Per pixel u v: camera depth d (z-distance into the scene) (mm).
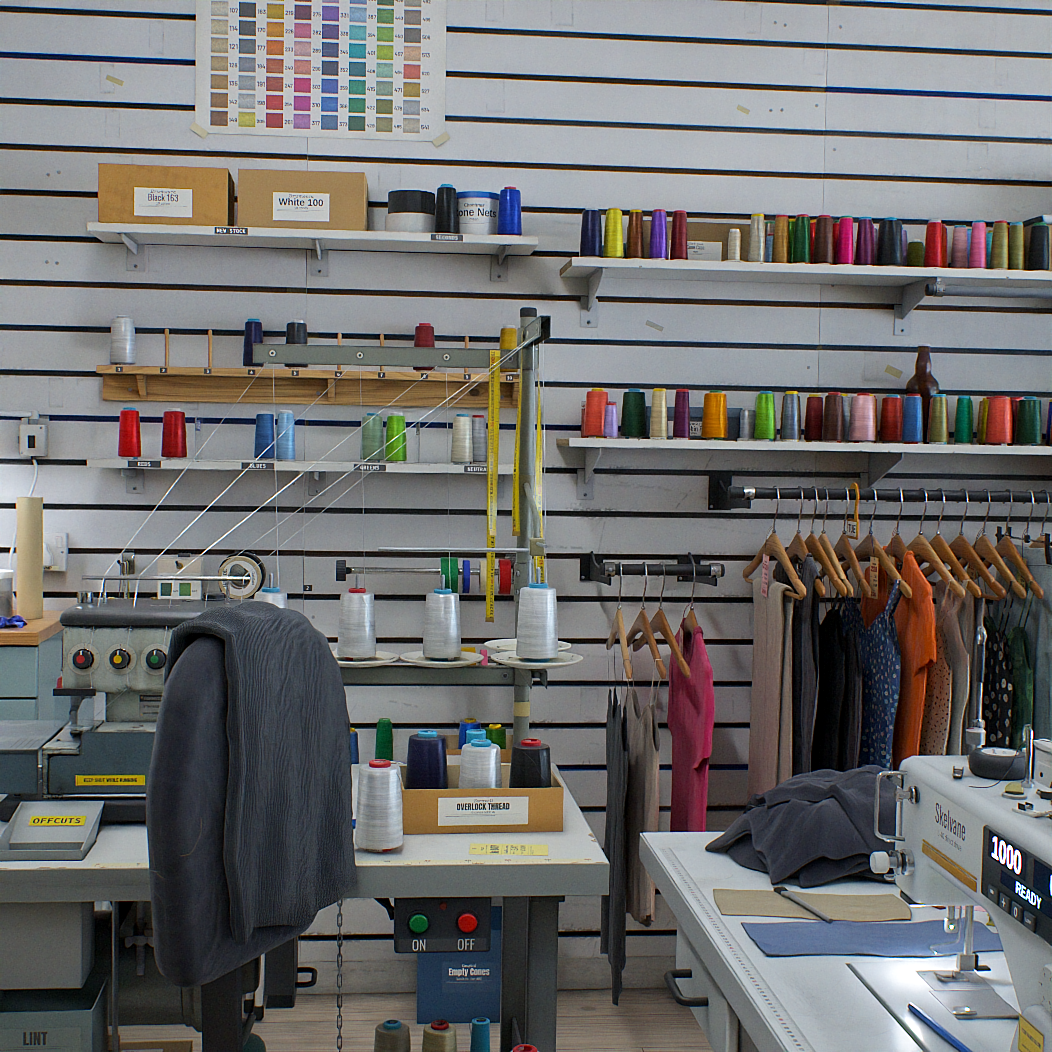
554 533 3507
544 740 3533
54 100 3342
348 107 3402
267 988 2093
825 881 1843
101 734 1987
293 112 3391
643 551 3531
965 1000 1465
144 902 2113
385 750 3431
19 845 1908
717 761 3578
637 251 3281
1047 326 3595
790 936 1651
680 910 1808
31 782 1976
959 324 3574
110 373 3303
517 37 3433
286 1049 3195
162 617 2028
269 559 3446
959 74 3539
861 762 3306
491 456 2346
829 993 1485
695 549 3543
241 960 1628
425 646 2357
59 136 3347
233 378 3399
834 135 3518
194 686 1538
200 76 3366
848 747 3184
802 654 3185
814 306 3552
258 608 1655
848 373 3554
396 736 3498
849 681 3202
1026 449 3357
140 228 3184
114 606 2057
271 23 3375
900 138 3534
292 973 2100
